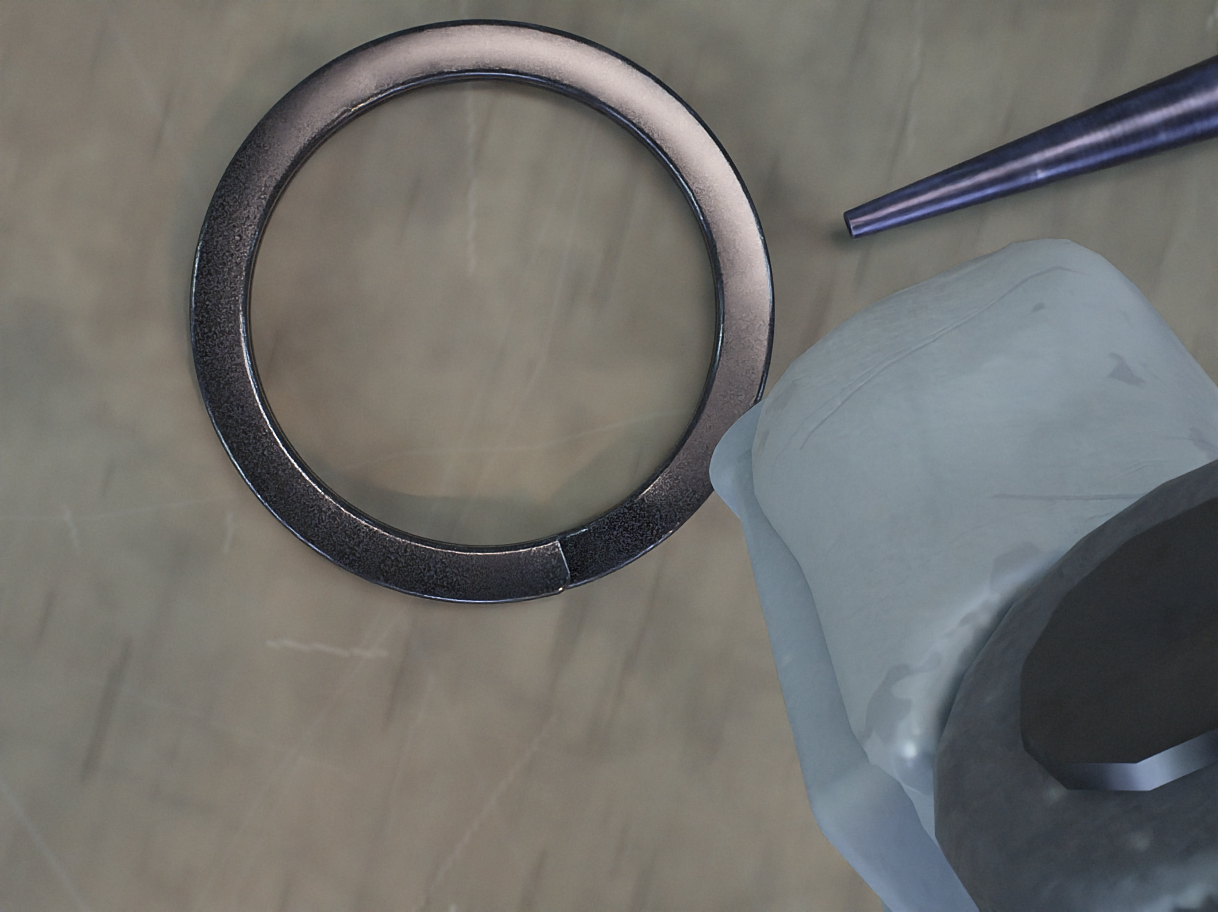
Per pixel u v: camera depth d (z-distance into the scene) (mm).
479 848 127
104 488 126
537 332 127
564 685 127
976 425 57
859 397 61
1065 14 128
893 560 54
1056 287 60
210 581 127
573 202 127
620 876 127
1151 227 128
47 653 126
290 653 127
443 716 127
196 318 124
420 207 127
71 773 126
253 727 127
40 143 126
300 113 124
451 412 127
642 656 127
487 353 127
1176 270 128
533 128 127
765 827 128
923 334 62
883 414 59
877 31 128
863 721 51
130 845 127
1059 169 123
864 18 128
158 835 127
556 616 127
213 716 127
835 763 51
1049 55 128
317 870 127
